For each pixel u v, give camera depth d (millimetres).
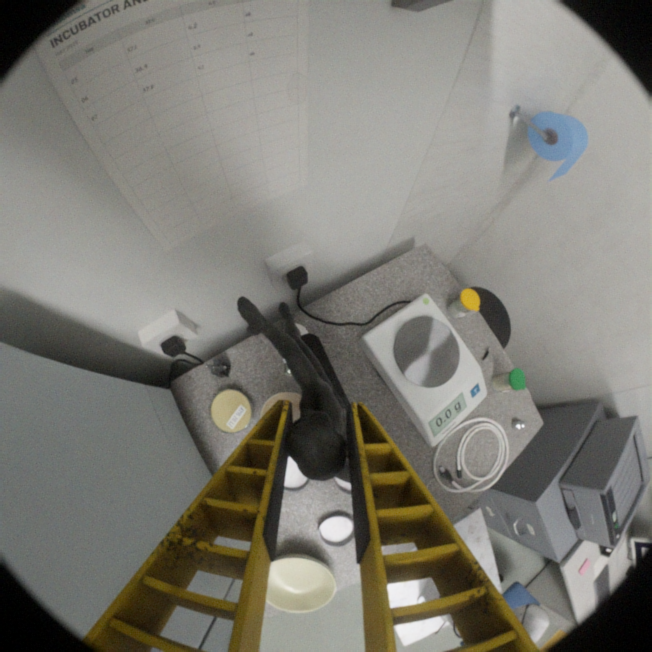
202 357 641
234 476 64
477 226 1050
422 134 338
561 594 562
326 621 892
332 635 841
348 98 228
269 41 132
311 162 299
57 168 119
